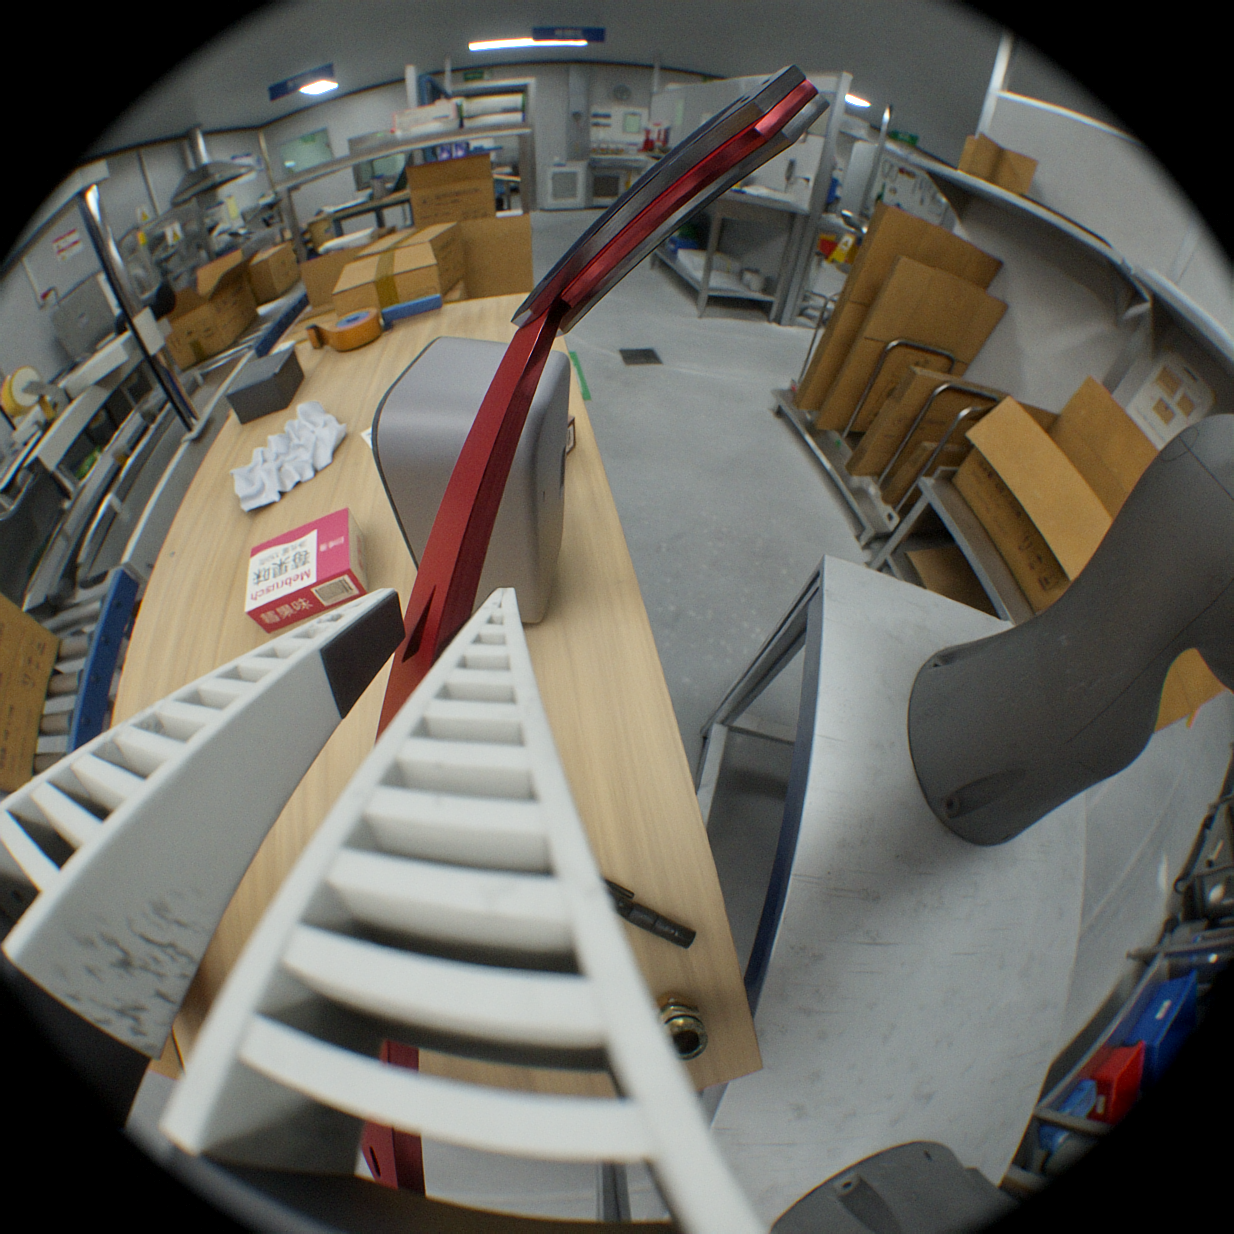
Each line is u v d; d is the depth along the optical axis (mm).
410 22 836
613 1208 227
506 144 5180
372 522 452
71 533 576
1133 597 154
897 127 2686
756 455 1634
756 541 1406
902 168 2629
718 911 284
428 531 271
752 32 1195
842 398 1345
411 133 784
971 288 860
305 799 302
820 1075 222
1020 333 913
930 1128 162
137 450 648
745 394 1870
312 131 2315
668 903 287
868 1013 250
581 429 541
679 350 2059
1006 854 316
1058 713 226
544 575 345
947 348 1114
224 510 462
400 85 2222
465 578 86
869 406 1392
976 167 568
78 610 467
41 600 469
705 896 290
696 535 1402
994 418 790
